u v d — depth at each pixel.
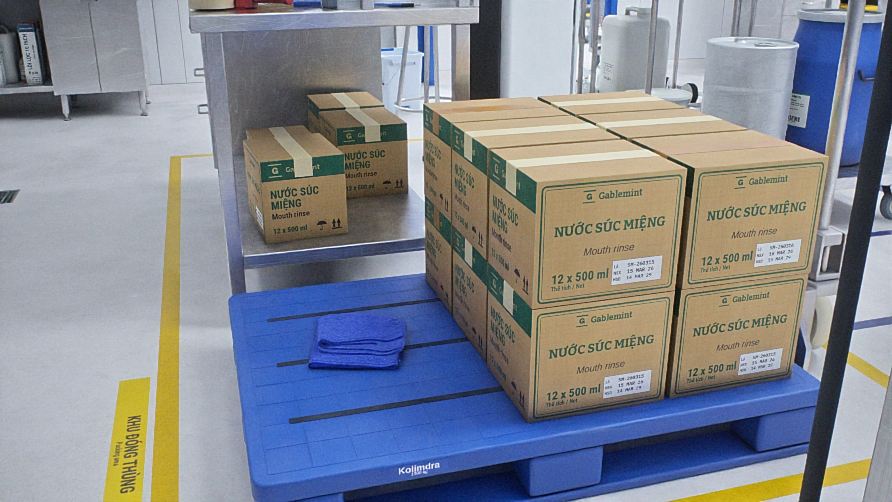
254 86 3.049
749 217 1.473
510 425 1.487
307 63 3.075
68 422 1.773
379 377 1.650
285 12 1.963
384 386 1.616
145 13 5.064
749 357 1.589
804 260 1.543
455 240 1.816
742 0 6.080
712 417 1.547
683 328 1.518
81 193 3.364
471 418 1.509
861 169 0.217
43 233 2.910
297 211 2.222
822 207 1.857
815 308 1.975
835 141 1.800
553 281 1.402
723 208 1.451
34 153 3.995
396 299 2.004
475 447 1.423
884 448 0.297
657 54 3.824
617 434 1.495
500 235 1.523
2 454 1.662
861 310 2.288
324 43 3.067
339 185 2.242
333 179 2.230
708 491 1.546
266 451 1.414
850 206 3.166
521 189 1.397
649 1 5.973
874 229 2.918
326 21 1.987
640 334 1.494
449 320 1.893
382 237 2.267
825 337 1.986
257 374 1.663
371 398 1.576
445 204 1.859
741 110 2.769
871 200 0.218
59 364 2.015
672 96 3.283
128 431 1.740
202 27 1.912
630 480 1.547
